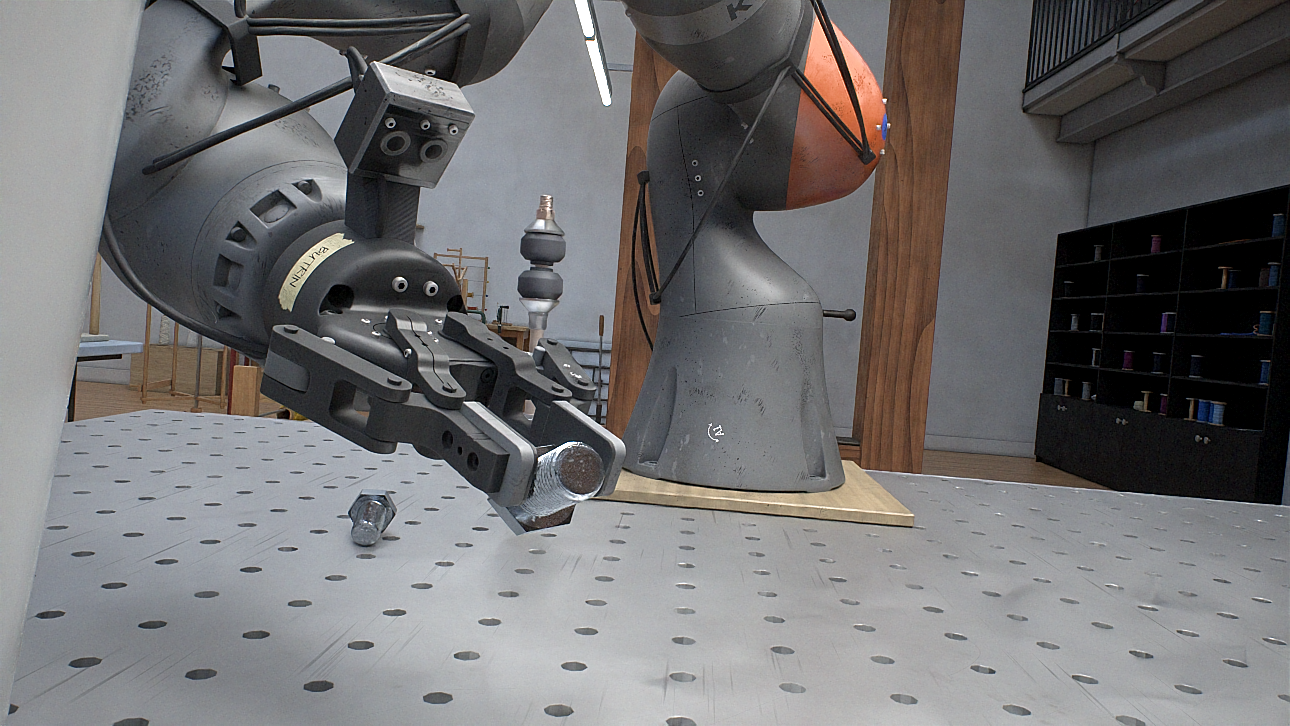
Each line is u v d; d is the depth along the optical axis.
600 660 0.450
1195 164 6.948
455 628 0.478
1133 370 7.275
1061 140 8.592
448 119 0.386
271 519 0.674
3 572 0.113
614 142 8.755
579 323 8.835
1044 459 8.445
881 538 0.770
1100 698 0.451
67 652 0.410
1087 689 0.462
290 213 0.405
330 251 0.385
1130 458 6.810
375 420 0.312
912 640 0.516
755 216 8.754
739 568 0.640
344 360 0.319
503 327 8.251
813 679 0.447
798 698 0.422
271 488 0.778
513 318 8.847
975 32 8.636
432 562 0.596
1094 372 8.275
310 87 8.798
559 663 0.442
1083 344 8.470
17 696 0.364
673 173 0.935
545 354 0.403
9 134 0.094
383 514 0.647
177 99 0.423
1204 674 0.498
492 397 0.369
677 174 0.933
